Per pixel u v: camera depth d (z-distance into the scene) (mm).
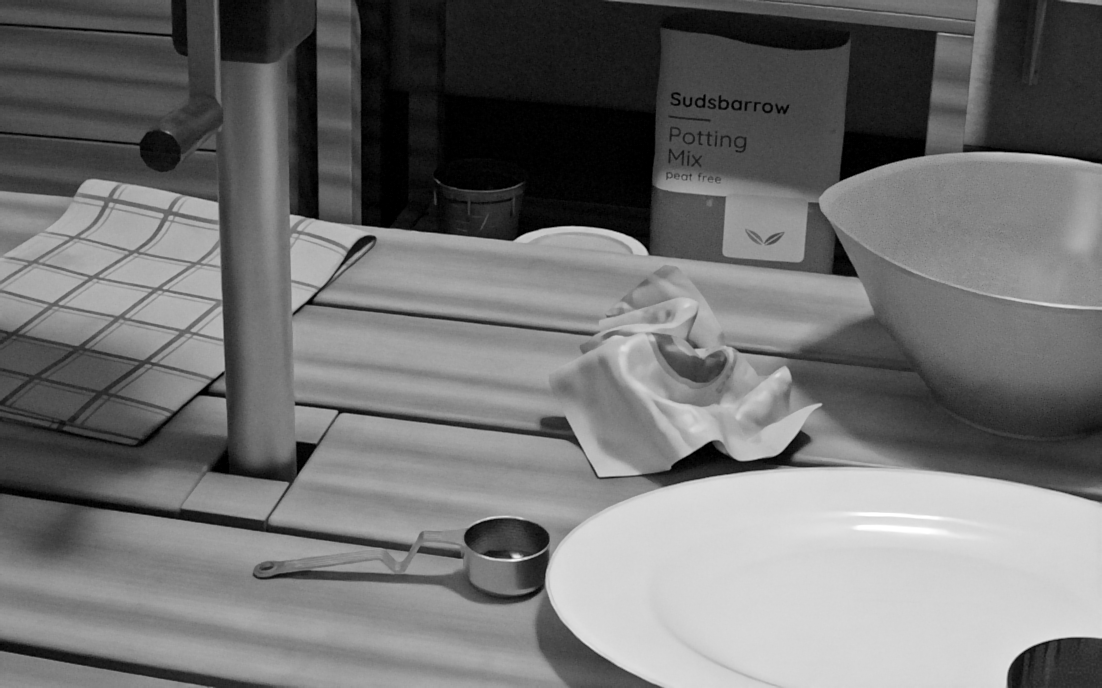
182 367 1238
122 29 2710
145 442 1161
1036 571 1041
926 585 1027
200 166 2772
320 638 984
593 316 1338
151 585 1021
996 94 2956
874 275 1167
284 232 1083
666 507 1061
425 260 1415
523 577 1012
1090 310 1085
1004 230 1311
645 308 1216
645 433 1144
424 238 1452
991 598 1017
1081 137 2956
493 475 1138
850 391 1247
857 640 980
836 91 2645
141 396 1199
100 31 2724
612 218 3010
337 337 1297
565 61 3073
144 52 2718
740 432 1155
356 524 1085
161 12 2689
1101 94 2922
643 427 1138
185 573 1033
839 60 2629
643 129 3080
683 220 2739
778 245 2734
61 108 2778
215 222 1426
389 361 1267
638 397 1131
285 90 1055
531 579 1016
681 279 1225
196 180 2782
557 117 3100
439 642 984
